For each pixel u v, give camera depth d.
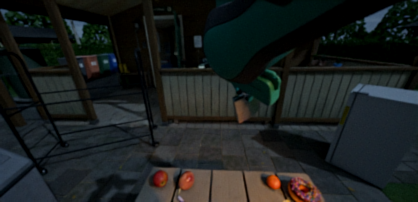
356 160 1.423
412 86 1.928
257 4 0.106
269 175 0.642
